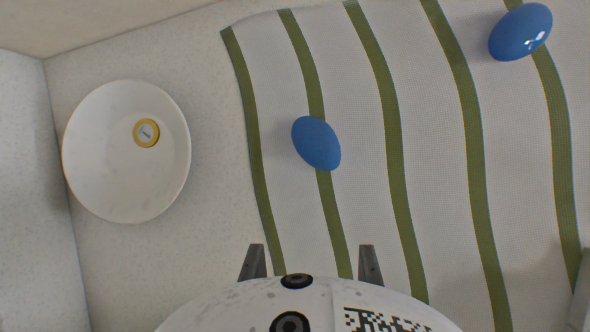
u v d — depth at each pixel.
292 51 0.211
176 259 0.229
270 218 0.214
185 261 0.227
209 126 0.224
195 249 0.226
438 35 0.194
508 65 0.187
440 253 0.194
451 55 0.193
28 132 0.226
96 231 0.241
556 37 0.182
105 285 0.240
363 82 0.203
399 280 0.199
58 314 0.218
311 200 0.209
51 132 0.244
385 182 0.200
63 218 0.238
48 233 0.224
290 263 0.211
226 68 0.222
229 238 0.221
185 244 0.227
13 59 0.226
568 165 0.181
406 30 0.198
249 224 0.218
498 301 0.188
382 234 0.201
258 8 0.217
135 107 0.223
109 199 0.221
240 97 0.220
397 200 0.199
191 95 0.227
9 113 0.215
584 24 0.180
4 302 0.188
